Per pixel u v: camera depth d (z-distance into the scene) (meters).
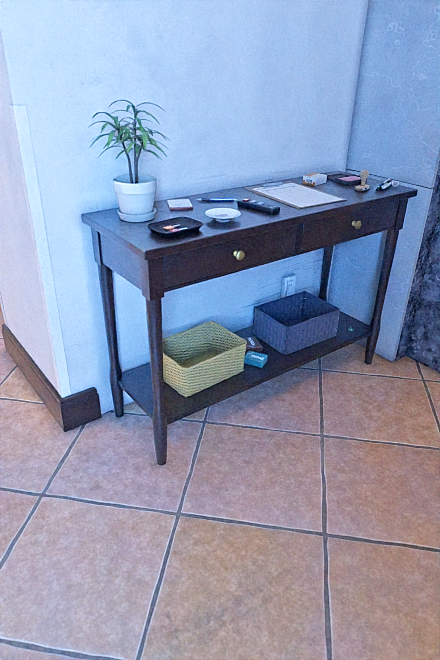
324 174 2.152
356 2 1.923
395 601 1.344
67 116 1.467
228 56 1.696
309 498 1.645
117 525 1.541
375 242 2.246
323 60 1.942
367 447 1.858
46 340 1.811
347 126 2.164
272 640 1.250
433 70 1.830
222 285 2.107
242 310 2.241
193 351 2.024
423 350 2.324
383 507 1.617
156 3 1.487
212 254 1.503
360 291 2.395
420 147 1.952
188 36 1.586
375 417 2.009
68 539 1.495
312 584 1.382
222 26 1.640
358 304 2.428
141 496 1.640
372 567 1.430
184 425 1.948
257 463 1.778
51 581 1.378
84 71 1.445
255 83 1.802
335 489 1.680
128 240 1.396
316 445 1.863
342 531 1.535
